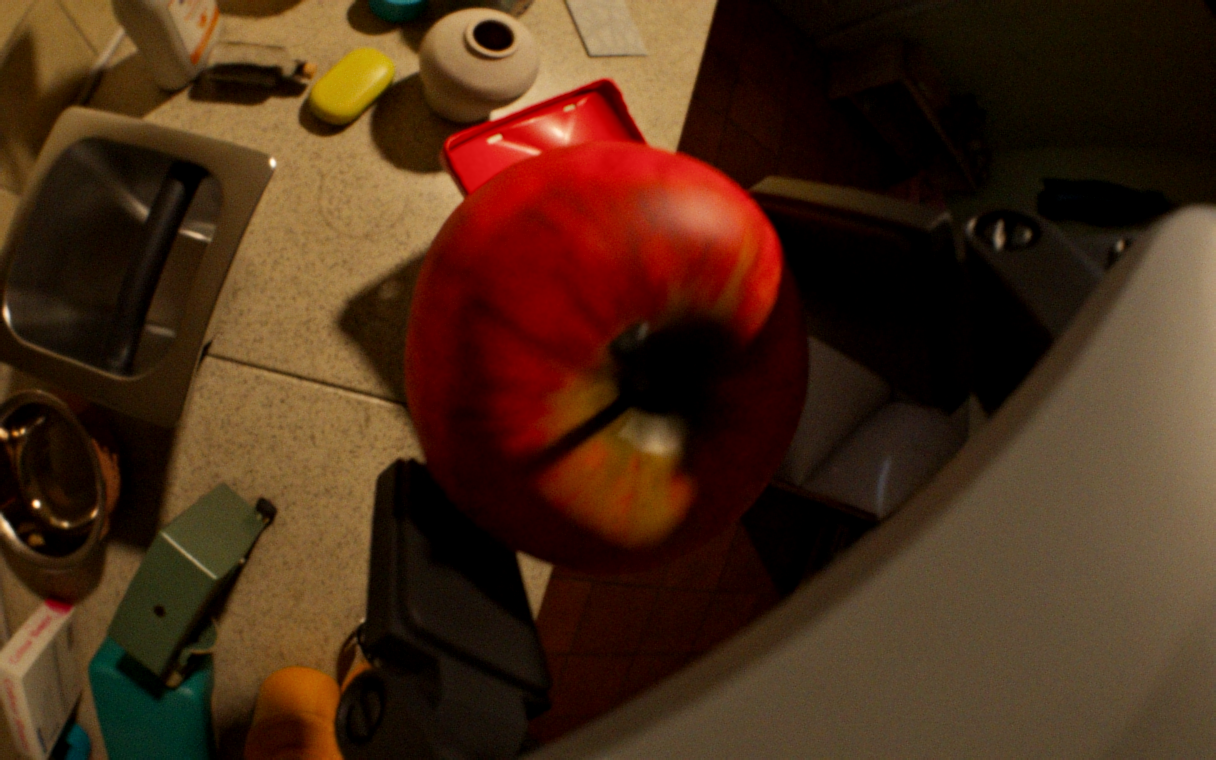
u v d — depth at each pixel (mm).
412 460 82
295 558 393
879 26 1239
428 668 56
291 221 332
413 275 386
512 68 287
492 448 59
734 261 52
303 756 314
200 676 327
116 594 320
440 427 62
